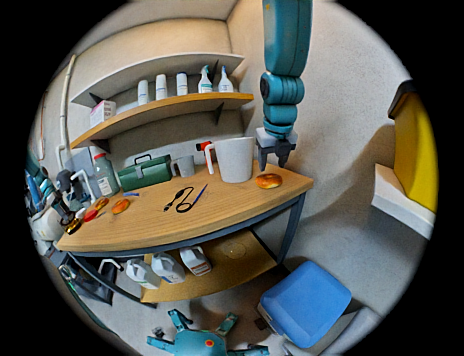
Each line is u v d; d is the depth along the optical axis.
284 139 0.215
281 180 0.364
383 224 0.115
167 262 0.531
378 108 0.084
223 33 0.431
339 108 0.208
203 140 0.761
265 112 0.201
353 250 0.214
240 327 0.319
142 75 0.346
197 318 0.383
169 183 0.518
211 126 0.748
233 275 0.616
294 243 0.576
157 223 0.246
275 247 0.797
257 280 0.697
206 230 0.252
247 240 0.916
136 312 0.262
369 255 0.138
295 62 0.088
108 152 0.469
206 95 0.445
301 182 0.369
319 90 0.241
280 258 0.603
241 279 0.580
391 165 0.094
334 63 0.128
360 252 0.181
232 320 0.295
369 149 0.158
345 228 0.267
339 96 0.187
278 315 0.176
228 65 0.503
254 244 0.863
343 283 0.206
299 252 0.535
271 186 0.354
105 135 0.372
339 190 0.293
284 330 0.114
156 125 0.597
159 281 0.508
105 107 0.275
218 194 0.367
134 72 0.282
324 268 0.342
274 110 0.172
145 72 0.334
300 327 0.100
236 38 0.421
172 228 0.231
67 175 0.228
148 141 0.609
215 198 0.345
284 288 0.274
